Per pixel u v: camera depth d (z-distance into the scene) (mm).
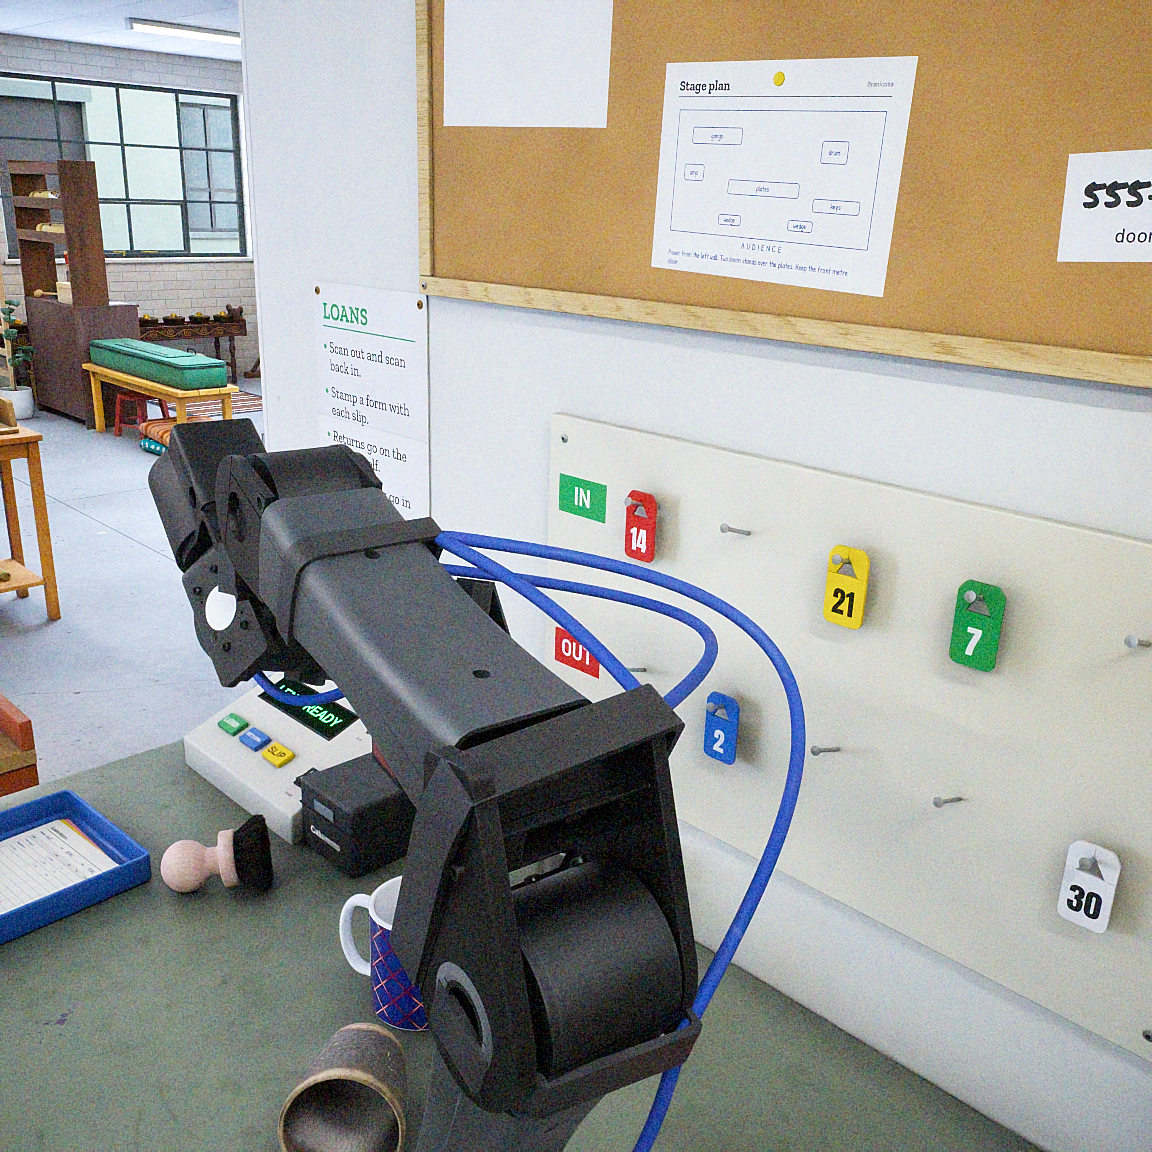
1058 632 707
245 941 998
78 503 5659
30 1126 794
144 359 6637
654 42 838
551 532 1033
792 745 459
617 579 983
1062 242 656
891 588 787
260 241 1314
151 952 979
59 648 3882
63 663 3761
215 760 1242
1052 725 723
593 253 926
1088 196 641
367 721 419
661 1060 387
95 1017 900
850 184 746
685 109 829
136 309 7405
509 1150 409
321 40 1149
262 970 961
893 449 778
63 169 6869
